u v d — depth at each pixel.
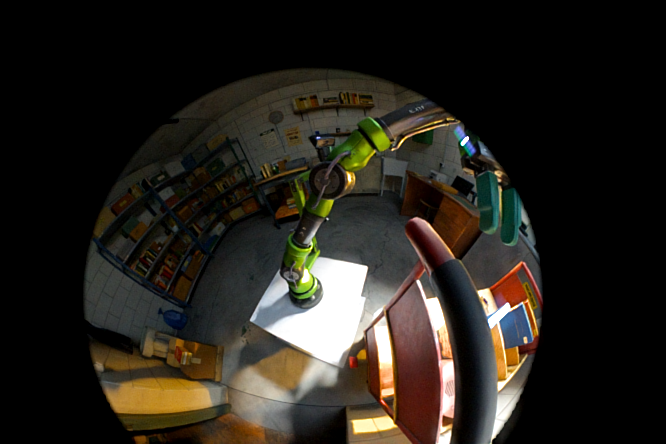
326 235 1.538
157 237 0.990
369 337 0.653
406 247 1.194
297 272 0.400
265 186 1.206
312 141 0.263
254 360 0.983
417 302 0.208
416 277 0.203
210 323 1.303
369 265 1.184
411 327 0.234
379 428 0.338
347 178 0.139
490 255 0.334
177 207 1.211
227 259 1.881
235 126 0.670
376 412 0.504
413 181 0.943
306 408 0.725
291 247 0.314
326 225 1.655
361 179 1.639
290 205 1.710
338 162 0.120
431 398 0.120
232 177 1.655
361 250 1.297
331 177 0.144
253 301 1.290
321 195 0.173
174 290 1.288
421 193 1.057
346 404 0.689
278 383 0.856
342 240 1.432
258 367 0.947
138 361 0.358
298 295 0.514
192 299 1.677
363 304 1.004
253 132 0.920
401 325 0.285
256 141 1.124
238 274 1.581
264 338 1.065
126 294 0.522
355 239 1.399
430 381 0.138
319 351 0.487
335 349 0.477
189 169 0.906
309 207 0.214
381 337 0.700
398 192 1.876
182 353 0.645
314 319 0.556
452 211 0.526
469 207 0.373
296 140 1.239
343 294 0.582
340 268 0.655
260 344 1.046
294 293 0.521
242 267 1.631
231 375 0.945
